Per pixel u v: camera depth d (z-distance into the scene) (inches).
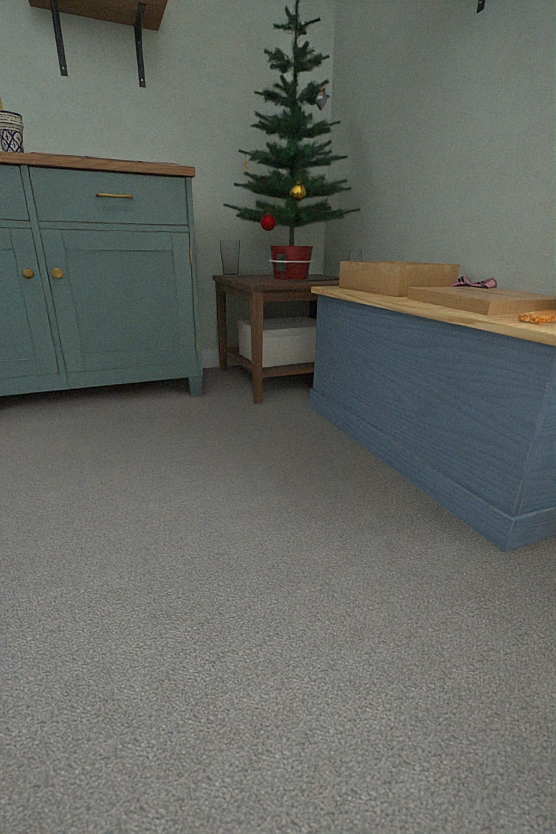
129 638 26.05
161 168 53.65
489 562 32.78
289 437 53.76
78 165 50.25
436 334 37.96
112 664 24.42
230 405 64.26
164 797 18.58
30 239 51.63
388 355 44.84
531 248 44.91
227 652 25.24
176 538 34.98
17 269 52.42
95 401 65.12
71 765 19.68
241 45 67.40
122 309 58.71
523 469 31.58
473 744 20.73
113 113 64.16
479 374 34.15
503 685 23.55
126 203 54.19
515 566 32.41
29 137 61.37
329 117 76.43
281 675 23.93
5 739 20.67
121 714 21.84
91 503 39.53
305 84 72.98
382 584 30.49
